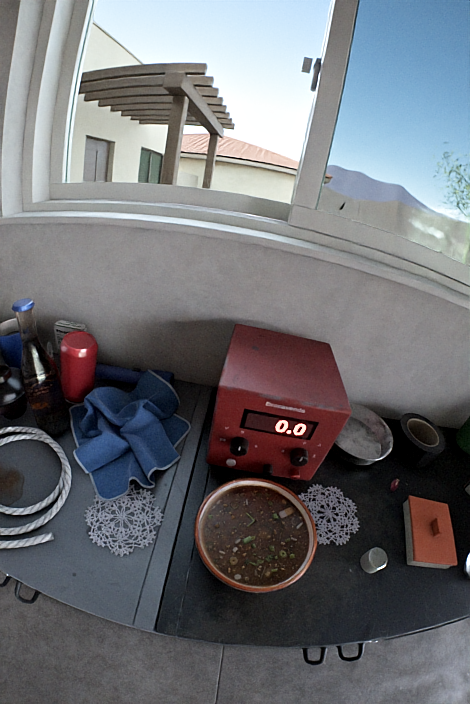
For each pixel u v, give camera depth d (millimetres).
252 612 248
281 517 319
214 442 378
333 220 442
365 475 443
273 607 255
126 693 483
